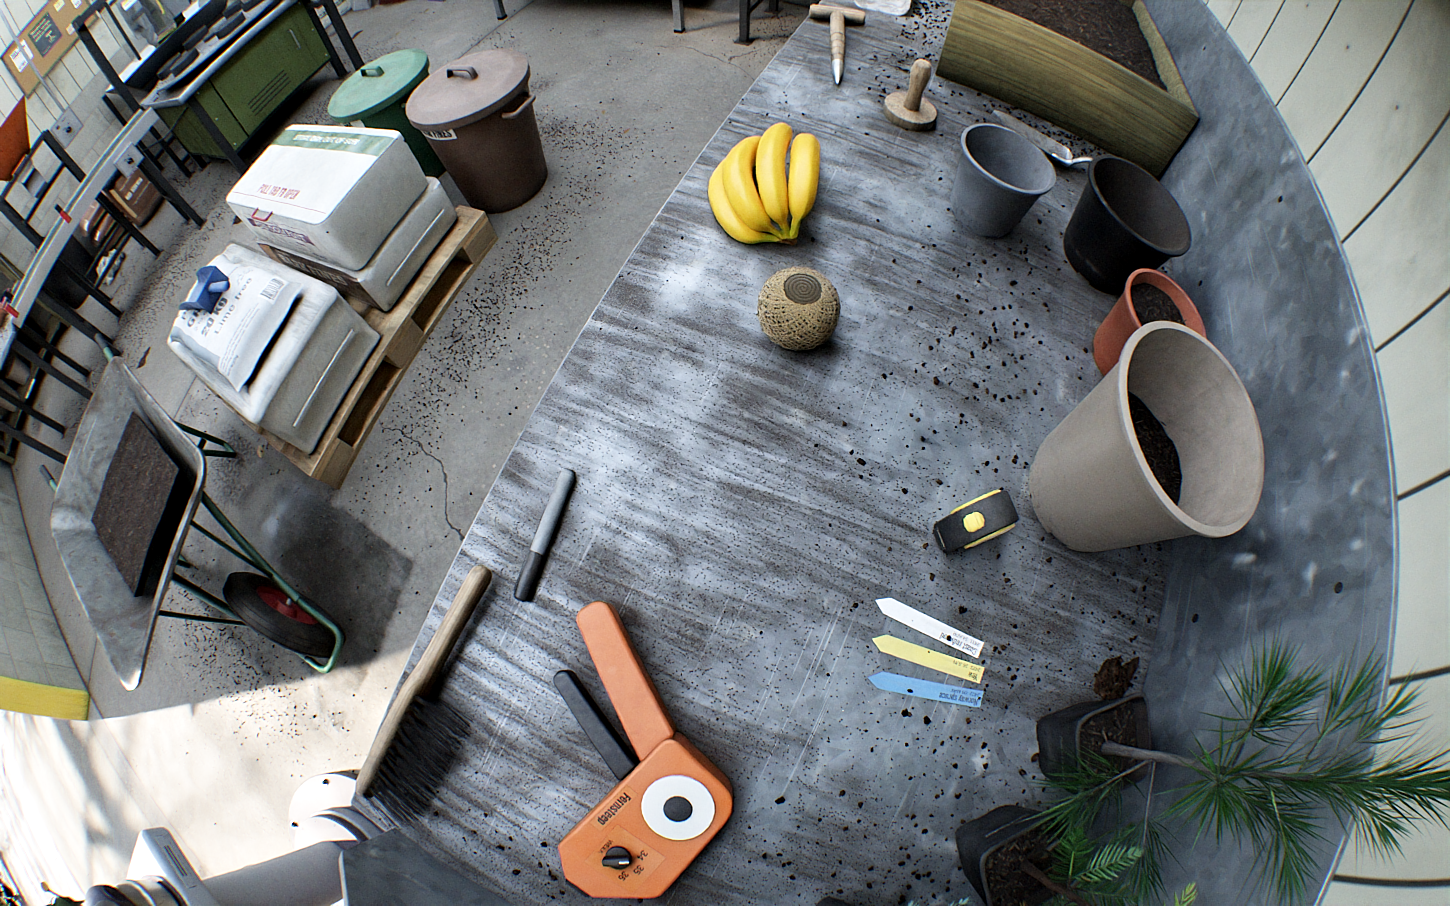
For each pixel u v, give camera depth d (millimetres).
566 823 406
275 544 1356
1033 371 563
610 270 1672
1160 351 385
